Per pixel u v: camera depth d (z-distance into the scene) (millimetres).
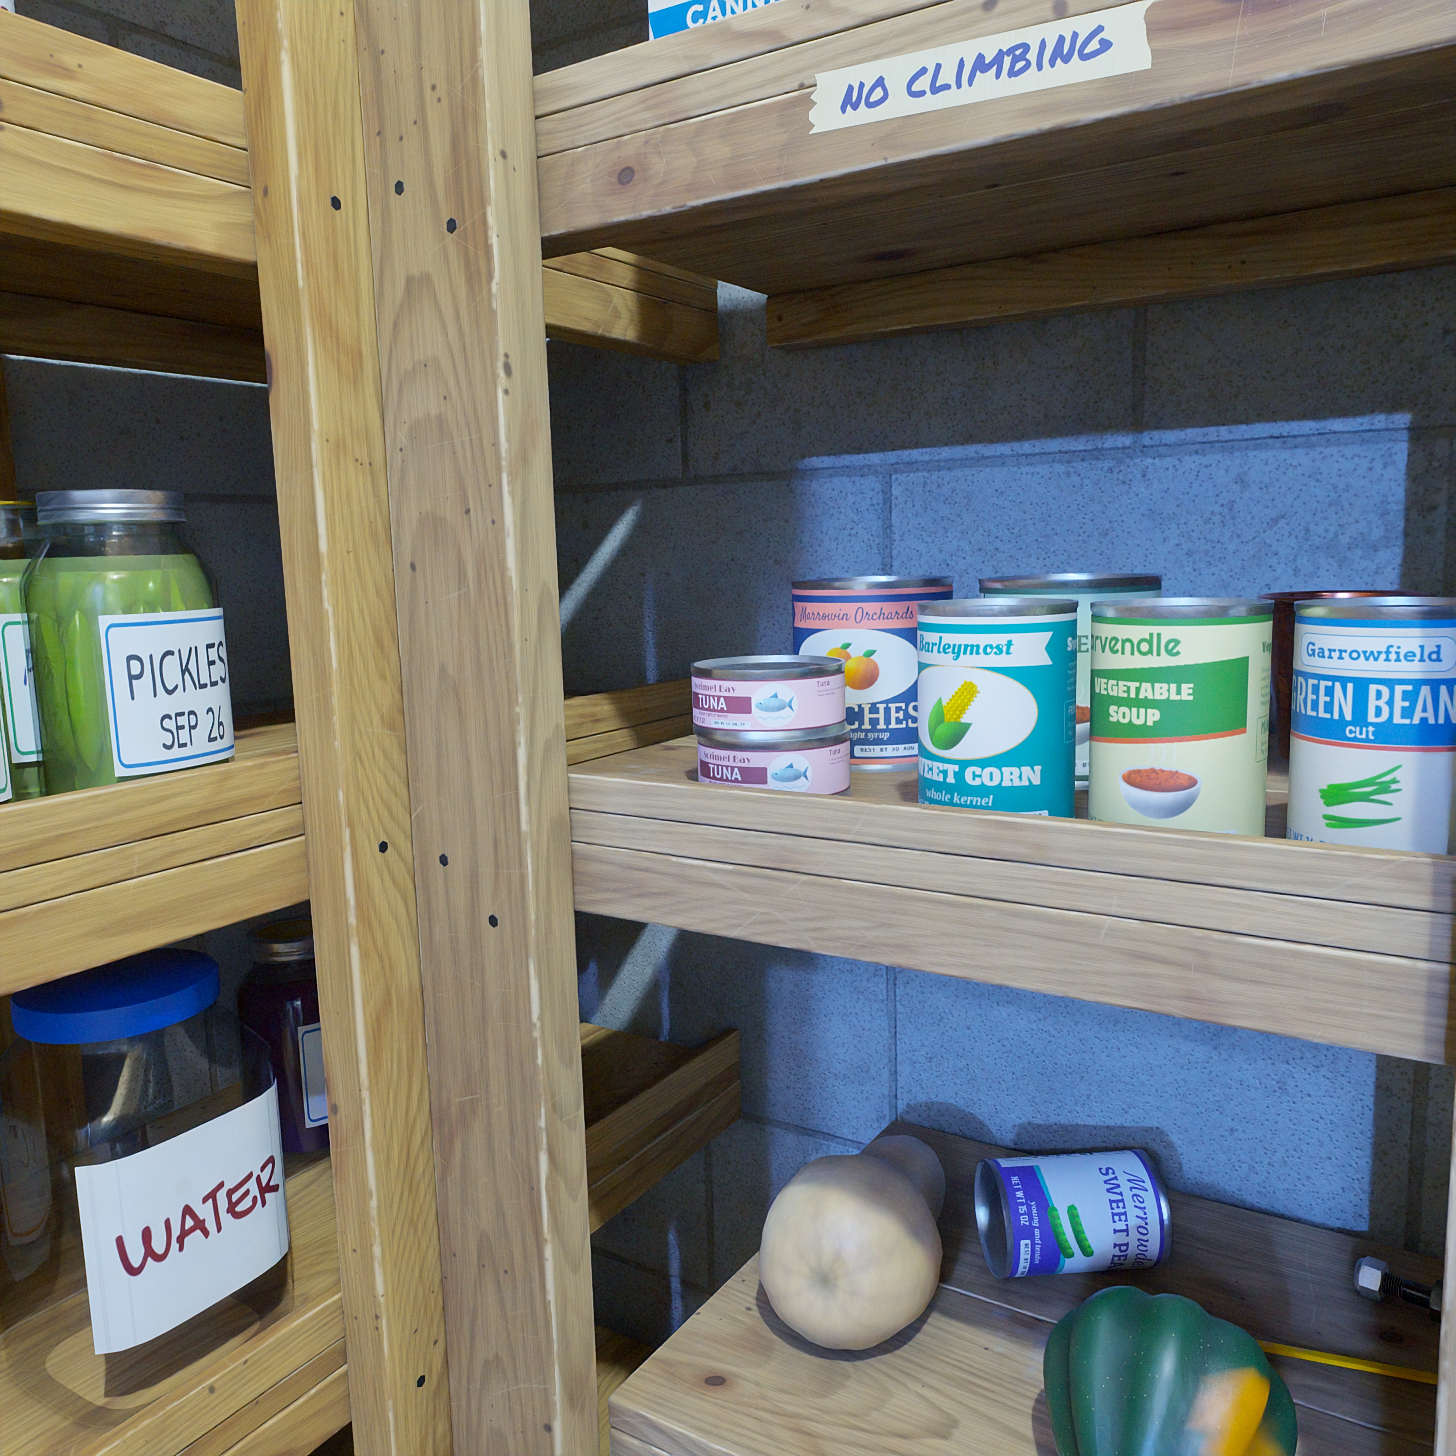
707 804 616
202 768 657
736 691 644
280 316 653
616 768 787
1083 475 916
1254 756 517
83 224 581
